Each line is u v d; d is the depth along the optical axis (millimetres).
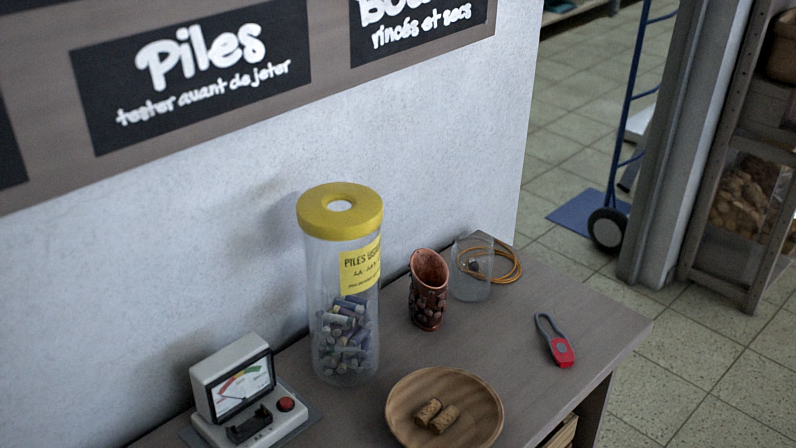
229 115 859
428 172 1281
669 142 2358
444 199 1355
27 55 662
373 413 1042
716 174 2438
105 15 700
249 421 980
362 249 941
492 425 997
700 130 2298
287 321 1165
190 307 997
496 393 1024
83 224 823
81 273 848
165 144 810
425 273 1206
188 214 928
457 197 1386
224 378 944
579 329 1199
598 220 2823
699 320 2537
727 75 2247
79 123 726
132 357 958
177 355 1017
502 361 1134
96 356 914
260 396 1013
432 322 1178
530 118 3923
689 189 2447
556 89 4266
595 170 3442
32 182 716
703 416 2168
